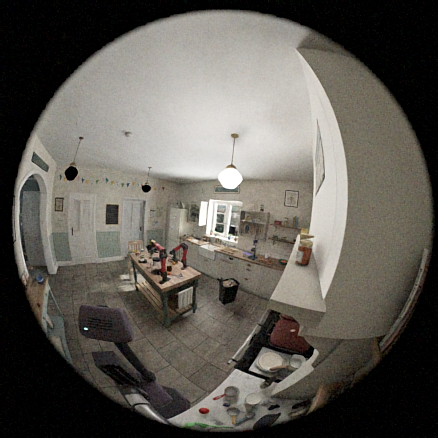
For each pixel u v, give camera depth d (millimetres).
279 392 187
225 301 2418
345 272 199
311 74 202
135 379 175
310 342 224
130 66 236
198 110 940
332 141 282
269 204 3221
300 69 294
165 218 4824
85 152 1323
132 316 1499
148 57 223
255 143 1509
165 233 4854
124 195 3347
